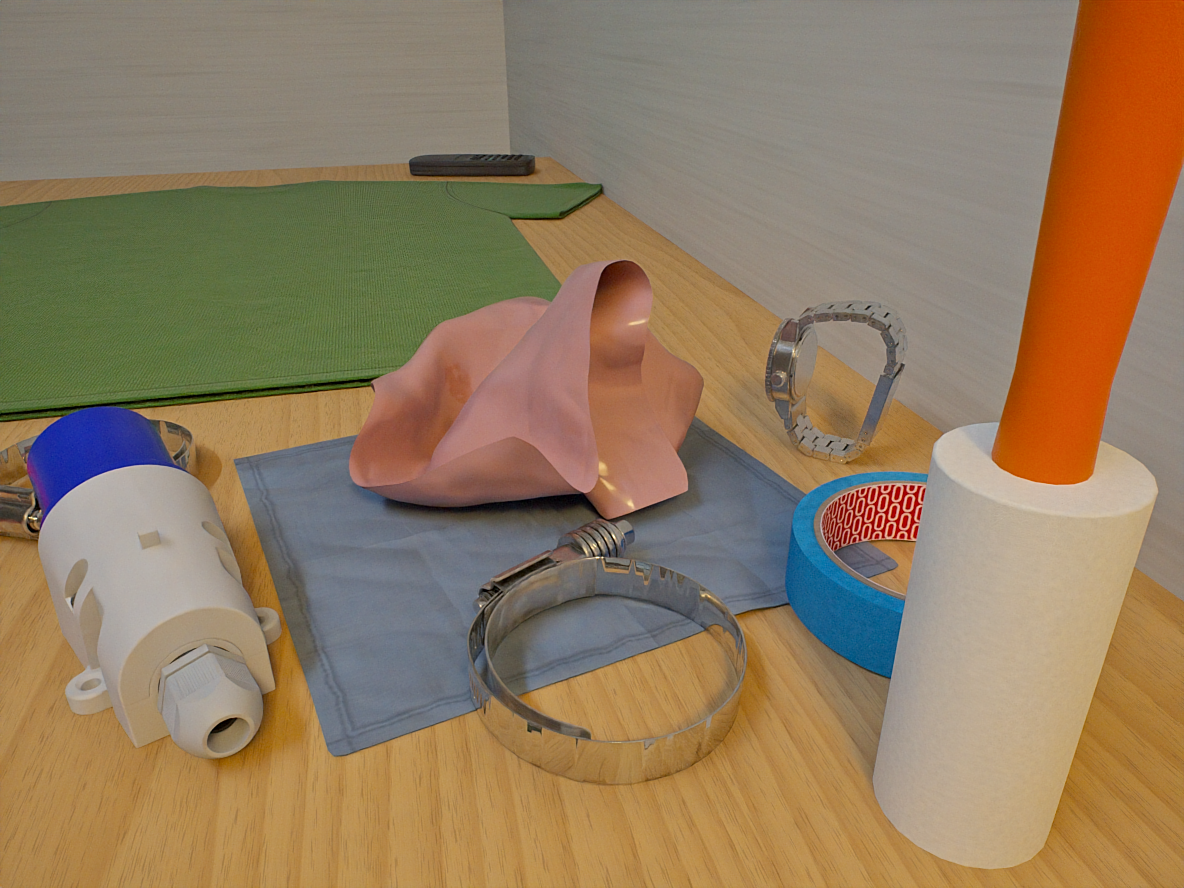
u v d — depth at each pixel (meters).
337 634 0.296
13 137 1.471
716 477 0.393
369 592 0.317
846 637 0.279
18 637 0.297
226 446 0.428
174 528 0.265
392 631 0.297
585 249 0.783
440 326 0.414
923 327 0.443
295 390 0.486
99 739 0.255
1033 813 0.206
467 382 0.421
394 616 0.304
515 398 0.357
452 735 0.255
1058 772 0.203
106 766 0.245
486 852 0.219
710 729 0.241
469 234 0.821
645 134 0.849
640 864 0.215
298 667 0.282
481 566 0.331
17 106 1.453
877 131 0.463
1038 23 0.346
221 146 1.551
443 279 0.681
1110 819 0.226
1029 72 0.353
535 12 1.291
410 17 1.534
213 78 1.503
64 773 0.243
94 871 0.215
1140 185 0.152
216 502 0.379
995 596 0.182
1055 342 0.169
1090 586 0.177
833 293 0.528
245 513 0.370
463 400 0.417
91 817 0.230
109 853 0.220
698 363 0.524
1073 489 0.178
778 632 0.296
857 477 0.337
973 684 0.193
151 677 0.245
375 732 0.255
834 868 0.214
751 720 0.259
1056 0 0.336
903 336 0.385
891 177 0.456
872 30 0.457
